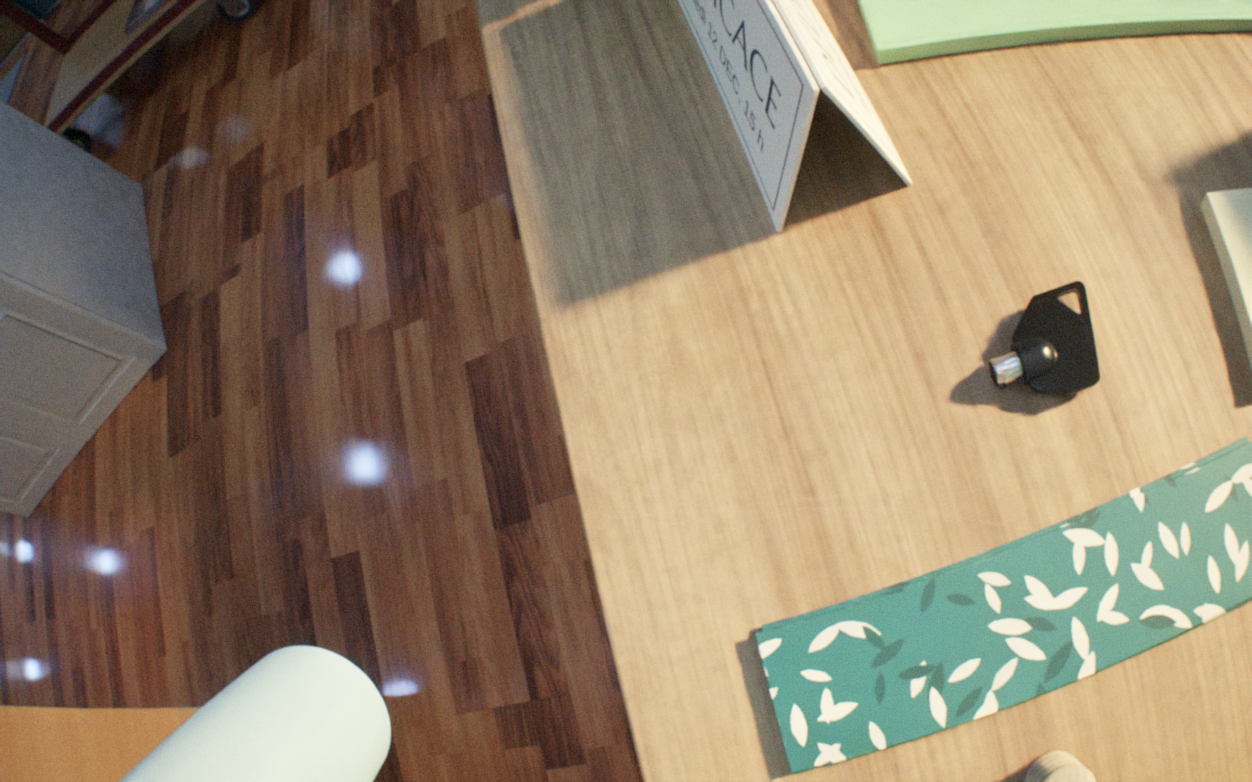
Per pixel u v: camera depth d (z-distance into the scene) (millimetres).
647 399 286
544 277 315
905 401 251
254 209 1553
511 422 1174
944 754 216
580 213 317
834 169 282
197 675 1292
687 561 265
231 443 1393
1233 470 196
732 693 247
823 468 256
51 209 1367
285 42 1713
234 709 64
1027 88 260
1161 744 187
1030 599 214
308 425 1325
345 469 1268
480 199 1311
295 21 1727
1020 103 260
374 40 1564
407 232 1354
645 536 272
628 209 310
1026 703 211
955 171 264
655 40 329
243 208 1571
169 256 1646
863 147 280
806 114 220
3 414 1363
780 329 274
